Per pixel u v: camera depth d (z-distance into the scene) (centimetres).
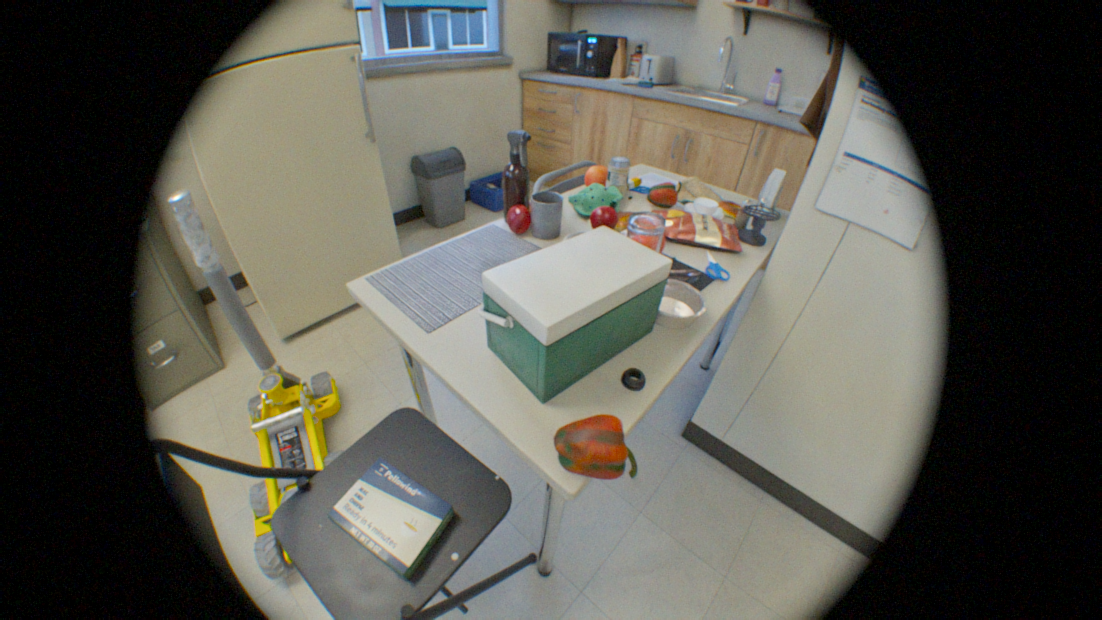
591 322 48.2
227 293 91.6
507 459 122.7
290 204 135.2
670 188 102.6
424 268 77.7
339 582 54.9
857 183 62.5
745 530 104.3
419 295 70.2
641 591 92.1
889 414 75.4
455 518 65.1
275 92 112.4
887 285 66.1
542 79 258.8
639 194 115.7
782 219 106.6
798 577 91.9
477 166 284.7
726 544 101.3
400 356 158.1
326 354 157.3
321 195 143.1
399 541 58.0
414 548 57.3
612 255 54.9
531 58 271.6
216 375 144.0
